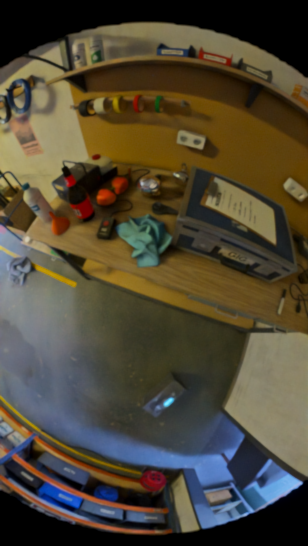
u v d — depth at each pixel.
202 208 0.428
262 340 1.010
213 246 0.469
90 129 0.545
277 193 0.537
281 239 0.408
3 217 1.386
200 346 1.261
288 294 0.518
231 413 0.862
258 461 0.356
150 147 0.618
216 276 0.542
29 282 1.431
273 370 0.723
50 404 1.013
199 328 1.314
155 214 0.626
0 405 0.874
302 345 0.566
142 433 0.964
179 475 0.675
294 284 0.530
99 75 0.216
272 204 0.468
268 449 0.296
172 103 0.345
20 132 0.499
